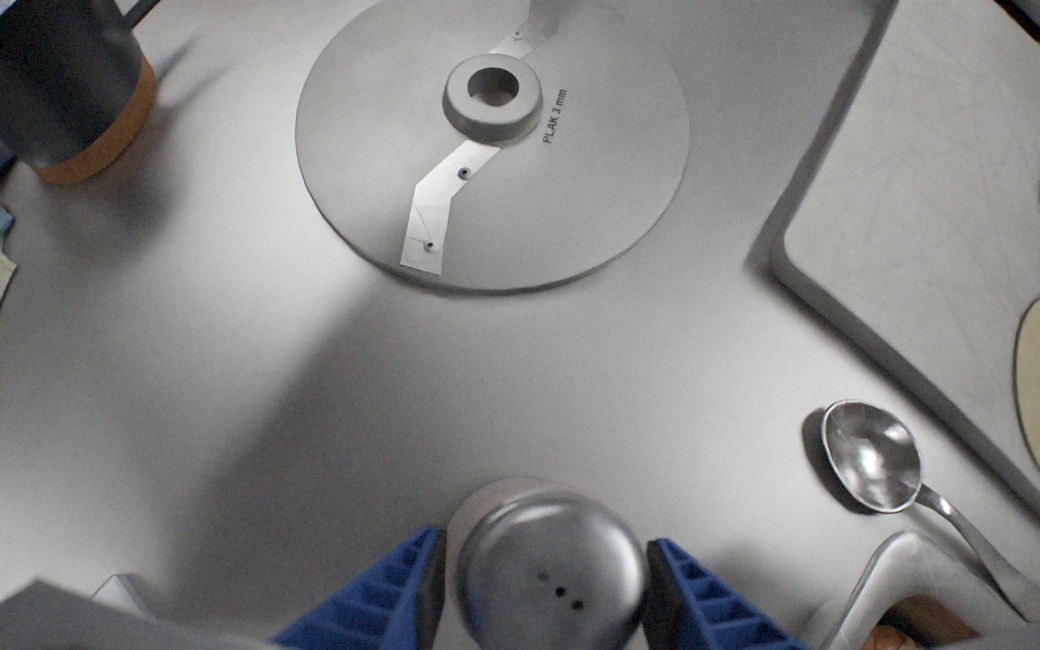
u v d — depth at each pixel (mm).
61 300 233
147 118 261
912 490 223
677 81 272
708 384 240
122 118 242
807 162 272
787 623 214
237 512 216
